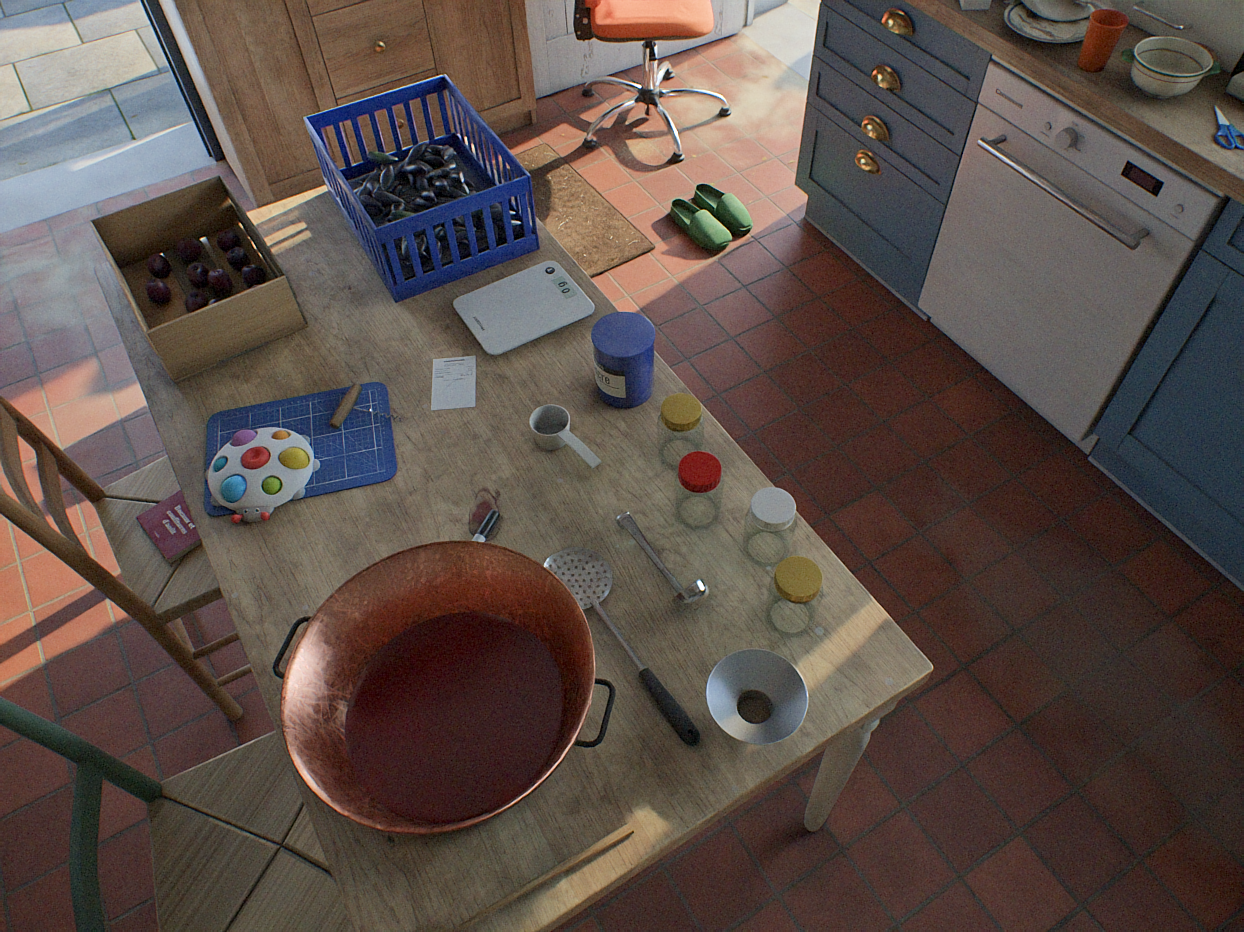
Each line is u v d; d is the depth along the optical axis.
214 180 1.796
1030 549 2.273
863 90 2.473
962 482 2.399
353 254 1.831
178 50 3.005
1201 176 1.737
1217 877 1.816
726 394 2.599
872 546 2.287
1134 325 2.040
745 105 3.466
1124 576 2.223
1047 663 2.092
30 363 2.726
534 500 1.462
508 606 1.294
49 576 2.283
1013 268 2.271
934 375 2.627
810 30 3.784
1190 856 1.840
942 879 1.822
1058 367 2.284
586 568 1.381
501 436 1.542
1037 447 2.464
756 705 1.250
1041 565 2.245
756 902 1.803
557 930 1.780
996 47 2.004
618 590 1.361
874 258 2.843
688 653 1.298
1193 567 2.234
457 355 1.658
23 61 3.751
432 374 1.630
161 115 3.500
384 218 1.852
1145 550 2.265
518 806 1.175
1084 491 2.375
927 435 2.496
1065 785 1.927
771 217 3.067
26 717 1.233
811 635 1.311
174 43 2.985
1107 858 1.840
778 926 1.777
